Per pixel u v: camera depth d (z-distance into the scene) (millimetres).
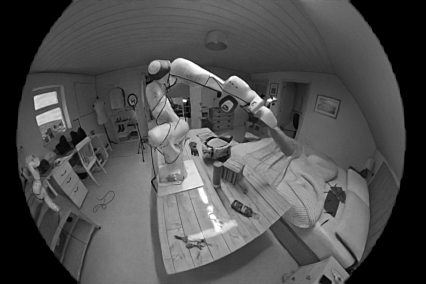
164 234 322
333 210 396
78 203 587
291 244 515
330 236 231
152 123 2729
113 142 2386
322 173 768
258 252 618
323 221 367
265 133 3245
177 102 5103
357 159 794
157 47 1346
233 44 1367
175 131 494
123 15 345
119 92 2067
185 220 402
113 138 2636
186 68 396
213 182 596
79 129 1036
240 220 407
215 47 1261
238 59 2130
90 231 388
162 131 438
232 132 3609
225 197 537
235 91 381
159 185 571
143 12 428
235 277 412
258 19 615
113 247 442
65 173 513
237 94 386
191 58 2193
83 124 1398
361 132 702
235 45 1397
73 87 887
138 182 1405
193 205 483
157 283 285
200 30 977
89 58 728
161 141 433
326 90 1335
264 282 302
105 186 1146
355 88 492
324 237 264
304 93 2644
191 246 288
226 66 2904
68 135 902
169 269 185
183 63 393
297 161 1018
